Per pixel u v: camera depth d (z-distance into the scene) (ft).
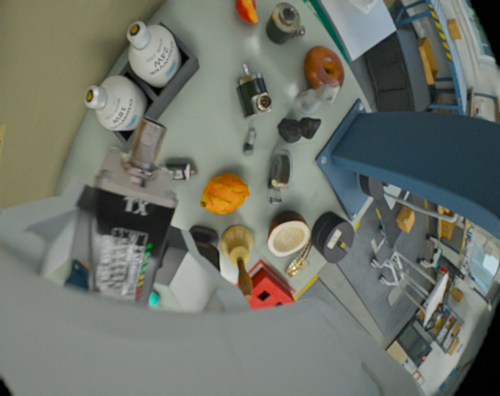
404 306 7.370
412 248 5.752
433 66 2.852
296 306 0.192
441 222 5.068
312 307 0.212
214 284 0.189
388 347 9.087
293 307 0.185
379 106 3.834
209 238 1.250
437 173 0.408
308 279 1.521
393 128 0.764
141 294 0.181
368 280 5.487
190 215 1.246
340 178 1.279
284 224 1.129
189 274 0.201
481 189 0.169
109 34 0.705
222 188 1.042
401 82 2.734
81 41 0.554
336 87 0.811
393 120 0.789
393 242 4.362
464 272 4.430
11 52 0.186
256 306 1.356
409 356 6.482
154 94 0.895
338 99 1.176
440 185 0.378
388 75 3.049
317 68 0.995
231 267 1.380
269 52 1.056
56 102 0.637
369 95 3.828
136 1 0.682
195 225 1.256
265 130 1.174
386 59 2.871
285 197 1.298
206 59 1.028
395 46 2.410
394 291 6.304
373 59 3.286
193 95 1.073
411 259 5.975
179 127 1.108
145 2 0.747
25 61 0.291
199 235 1.237
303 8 0.989
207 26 0.973
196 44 0.996
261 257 1.391
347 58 1.357
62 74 0.569
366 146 0.915
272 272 1.441
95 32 0.600
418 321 8.354
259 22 0.998
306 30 1.034
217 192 1.043
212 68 1.046
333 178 1.271
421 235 5.722
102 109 0.632
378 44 2.850
